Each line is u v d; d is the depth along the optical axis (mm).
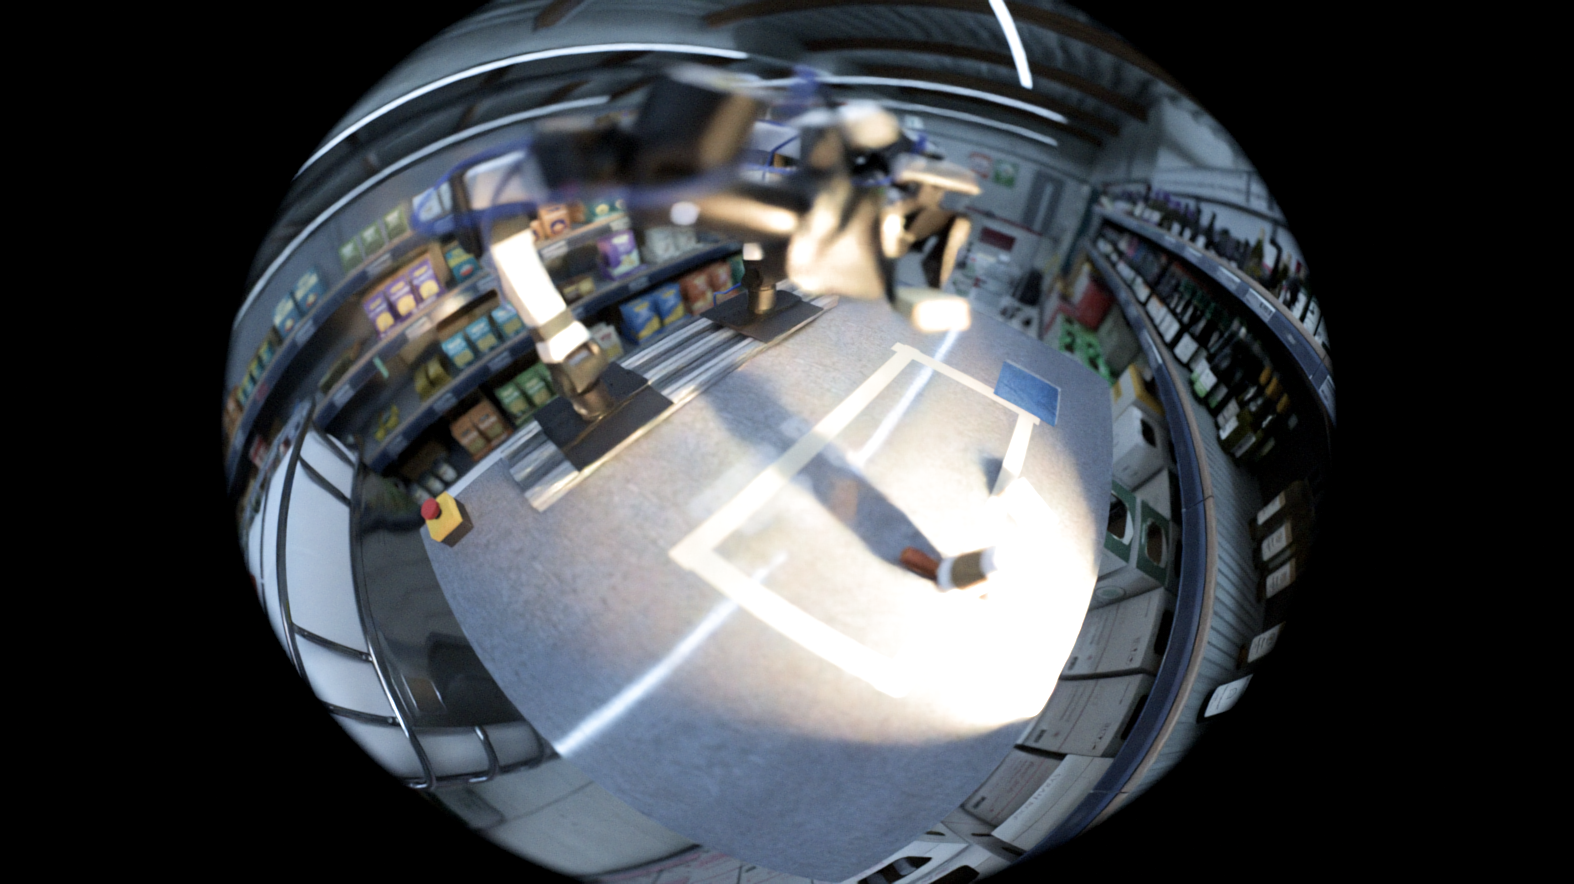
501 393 1391
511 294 322
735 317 696
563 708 238
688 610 358
